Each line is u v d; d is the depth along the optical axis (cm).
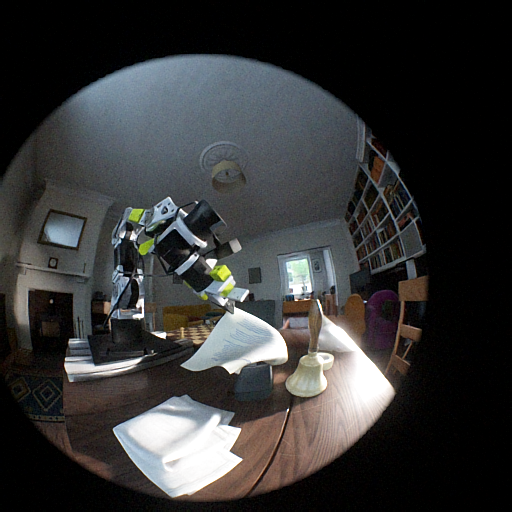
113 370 18.7
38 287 82.0
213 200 219.5
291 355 26.3
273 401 12.3
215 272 20.8
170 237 20.9
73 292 131.1
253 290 362.0
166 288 322.2
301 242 284.0
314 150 75.5
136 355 22.9
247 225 306.2
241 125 74.9
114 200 180.9
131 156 107.4
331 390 8.6
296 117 40.7
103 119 37.7
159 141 95.3
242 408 12.3
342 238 204.8
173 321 260.8
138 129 70.8
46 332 93.1
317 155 80.8
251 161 127.9
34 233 74.2
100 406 8.9
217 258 27.7
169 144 102.3
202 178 166.2
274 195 190.7
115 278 30.2
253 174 151.5
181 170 148.1
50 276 99.9
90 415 6.2
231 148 109.5
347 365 11.7
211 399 15.3
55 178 75.2
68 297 142.5
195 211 18.8
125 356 21.5
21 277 56.9
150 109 48.3
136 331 29.3
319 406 7.1
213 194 203.3
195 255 23.3
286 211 231.5
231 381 20.4
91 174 110.1
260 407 11.7
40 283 85.3
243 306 332.6
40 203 72.0
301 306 439.8
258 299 349.1
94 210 159.9
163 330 295.2
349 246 188.8
